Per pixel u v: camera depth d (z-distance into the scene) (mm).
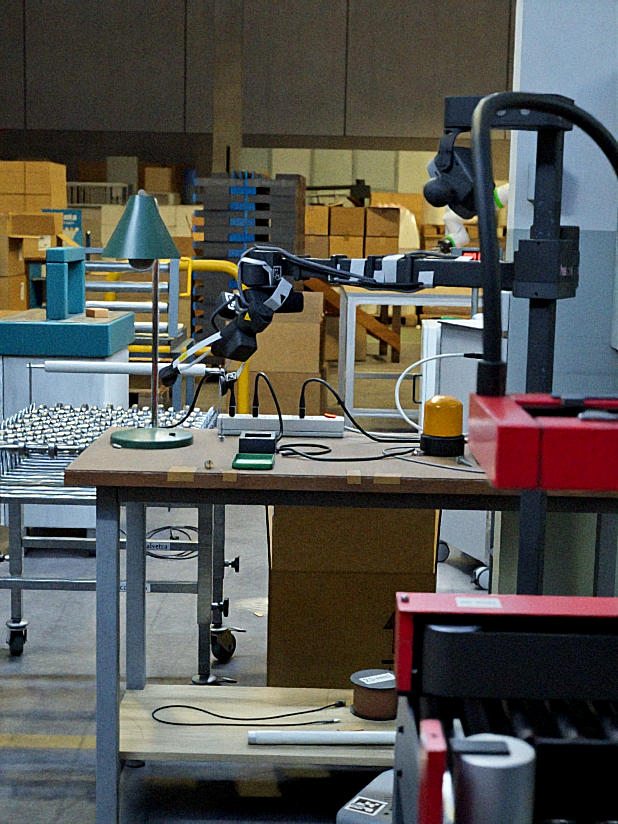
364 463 2507
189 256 10421
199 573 3152
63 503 3136
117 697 2503
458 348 4558
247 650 3733
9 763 2921
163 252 2422
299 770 2917
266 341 8022
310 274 2401
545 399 1356
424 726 1148
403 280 2314
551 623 1549
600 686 1483
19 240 10462
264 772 2903
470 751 1128
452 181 2123
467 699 1517
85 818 2660
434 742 1113
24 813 2677
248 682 3472
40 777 2851
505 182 19586
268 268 2370
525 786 1120
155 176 18827
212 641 3626
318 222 11575
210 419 3489
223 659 3631
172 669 3561
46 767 2904
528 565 2232
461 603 1517
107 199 17470
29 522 4692
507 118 2080
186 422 3441
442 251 8250
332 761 2549
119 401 4952
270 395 8067
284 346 8019
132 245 2409
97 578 2462
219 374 2818
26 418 3383
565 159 2804
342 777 2885
